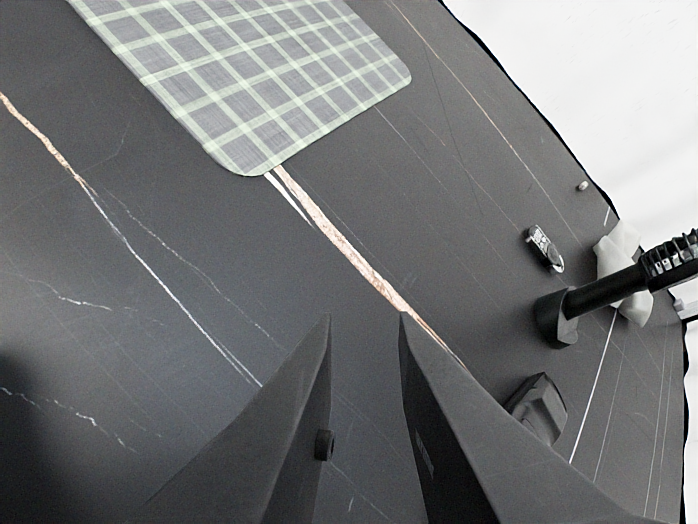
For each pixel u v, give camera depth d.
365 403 0.279
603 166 0.698
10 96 0.221
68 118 0.239
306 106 0.361
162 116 0.279
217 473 0.052
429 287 0.358
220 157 0.290
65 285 0.205
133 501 0.185
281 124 0.336
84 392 0.192
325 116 0.370
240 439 0.058
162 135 0.273
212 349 0.238
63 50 0.253
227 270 0.262
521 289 0.437
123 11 0.292
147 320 0.223
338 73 0.408
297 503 0.063
